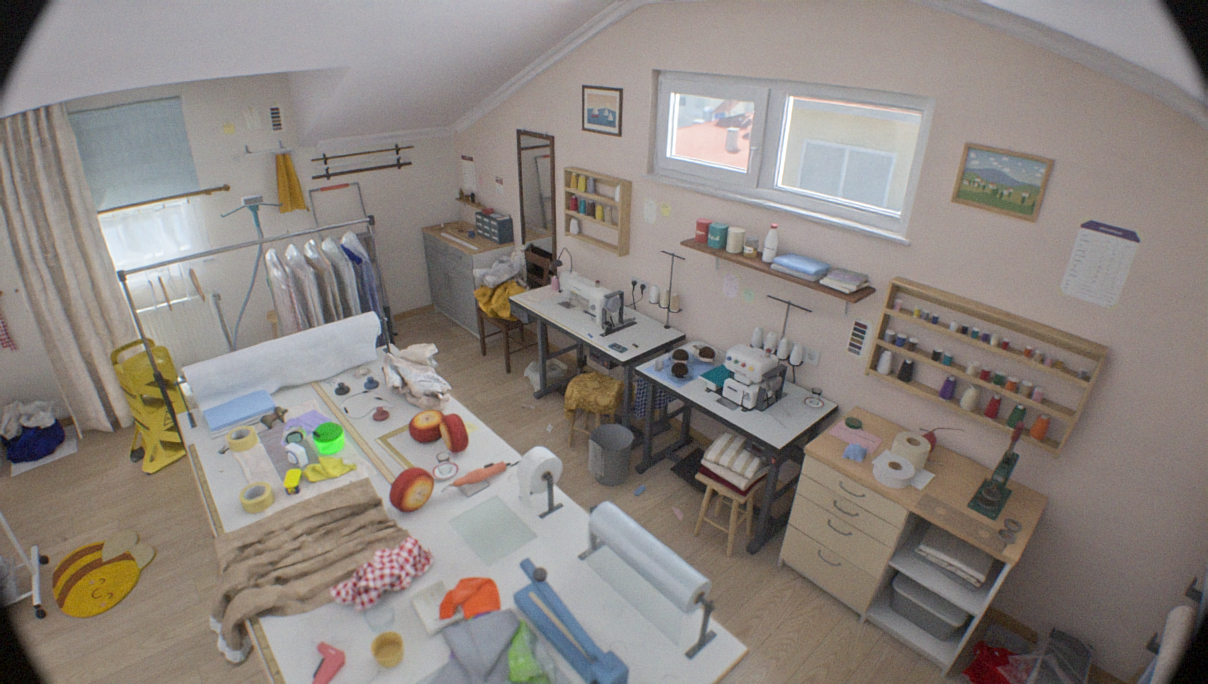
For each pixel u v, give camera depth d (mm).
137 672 2215
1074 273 1972
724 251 3019
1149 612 2015
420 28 2811
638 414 3479
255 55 2529
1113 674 2181
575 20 3260
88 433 3696
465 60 3449
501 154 4596
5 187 2798
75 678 2109
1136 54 959
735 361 2848
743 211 3033
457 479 2072
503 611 1655
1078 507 2180
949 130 2159
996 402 2277
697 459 3538
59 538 2829
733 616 2665
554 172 4137
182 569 2754
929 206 2316
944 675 2338
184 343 4076
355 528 1897
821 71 2475
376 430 2430
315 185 4449
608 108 3532
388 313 3409
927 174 2281
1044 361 2124
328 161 4447
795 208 2824
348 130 4201
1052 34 1723
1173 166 1616
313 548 1790
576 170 3834
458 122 4816
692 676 1497
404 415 2533
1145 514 1972
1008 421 2256
